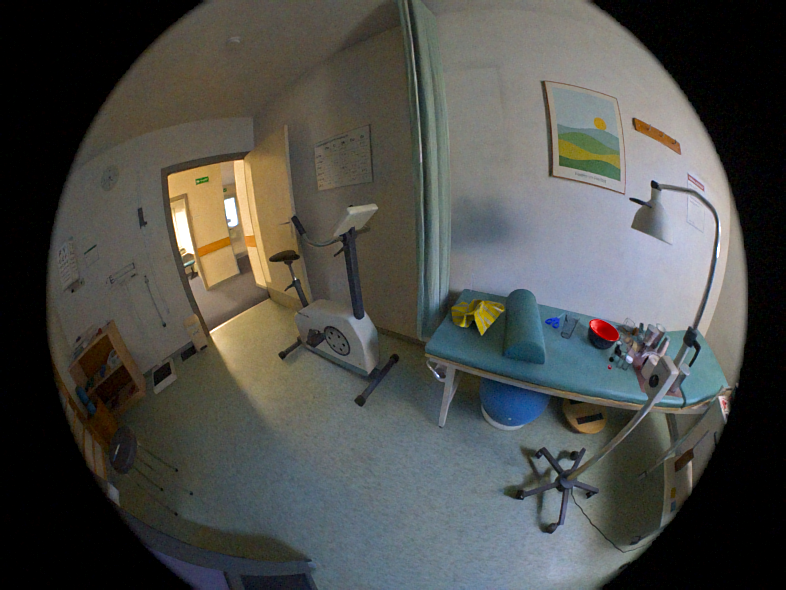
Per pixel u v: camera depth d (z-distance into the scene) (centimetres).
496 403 92.8
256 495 65.5
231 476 70.7
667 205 40.5
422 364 159.9
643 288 68.2
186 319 161.9
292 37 58.3
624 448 58.1
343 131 129.1
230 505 53.9
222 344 183.1
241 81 87.8
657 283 60.3
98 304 57.3
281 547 42.3
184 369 141.8
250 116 164.5
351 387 142.2
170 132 87.4
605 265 81.2
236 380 141.0
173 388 117.1
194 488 51.9
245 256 566.0
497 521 55.8
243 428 103.2
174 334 154.7
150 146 73.0
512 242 108.7
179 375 133.2
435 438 104.8
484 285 128.8
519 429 100.3
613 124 43.6
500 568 31.6
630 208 59.8
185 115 85.4
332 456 95.5
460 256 129.5
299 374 152.7
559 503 52.1
